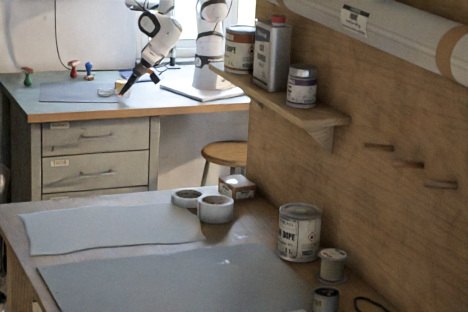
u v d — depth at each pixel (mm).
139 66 4400
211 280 2629
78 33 4912
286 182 3061
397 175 2503
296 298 2557
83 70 4898
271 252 2814
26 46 4839
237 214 3076
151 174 4506
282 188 3088
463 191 2263
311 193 2920
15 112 4694
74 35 4908
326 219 2848
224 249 2817
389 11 2276
